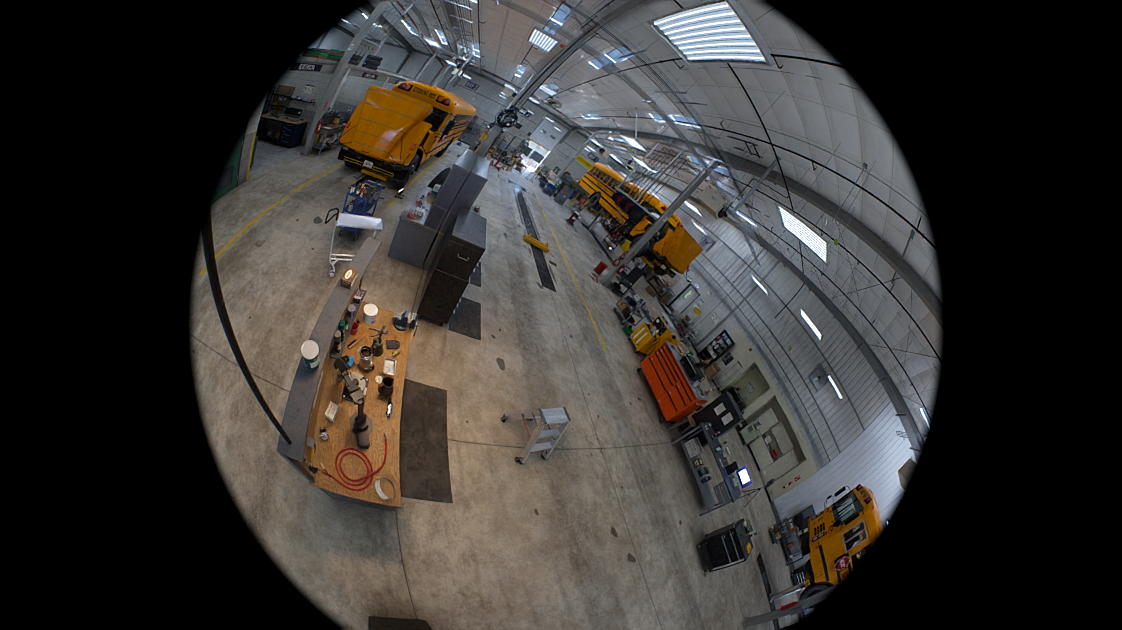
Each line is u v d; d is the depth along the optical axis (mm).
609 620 1627
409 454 2211
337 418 1291
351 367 1643
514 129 19268
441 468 2357
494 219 8114
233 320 1034
